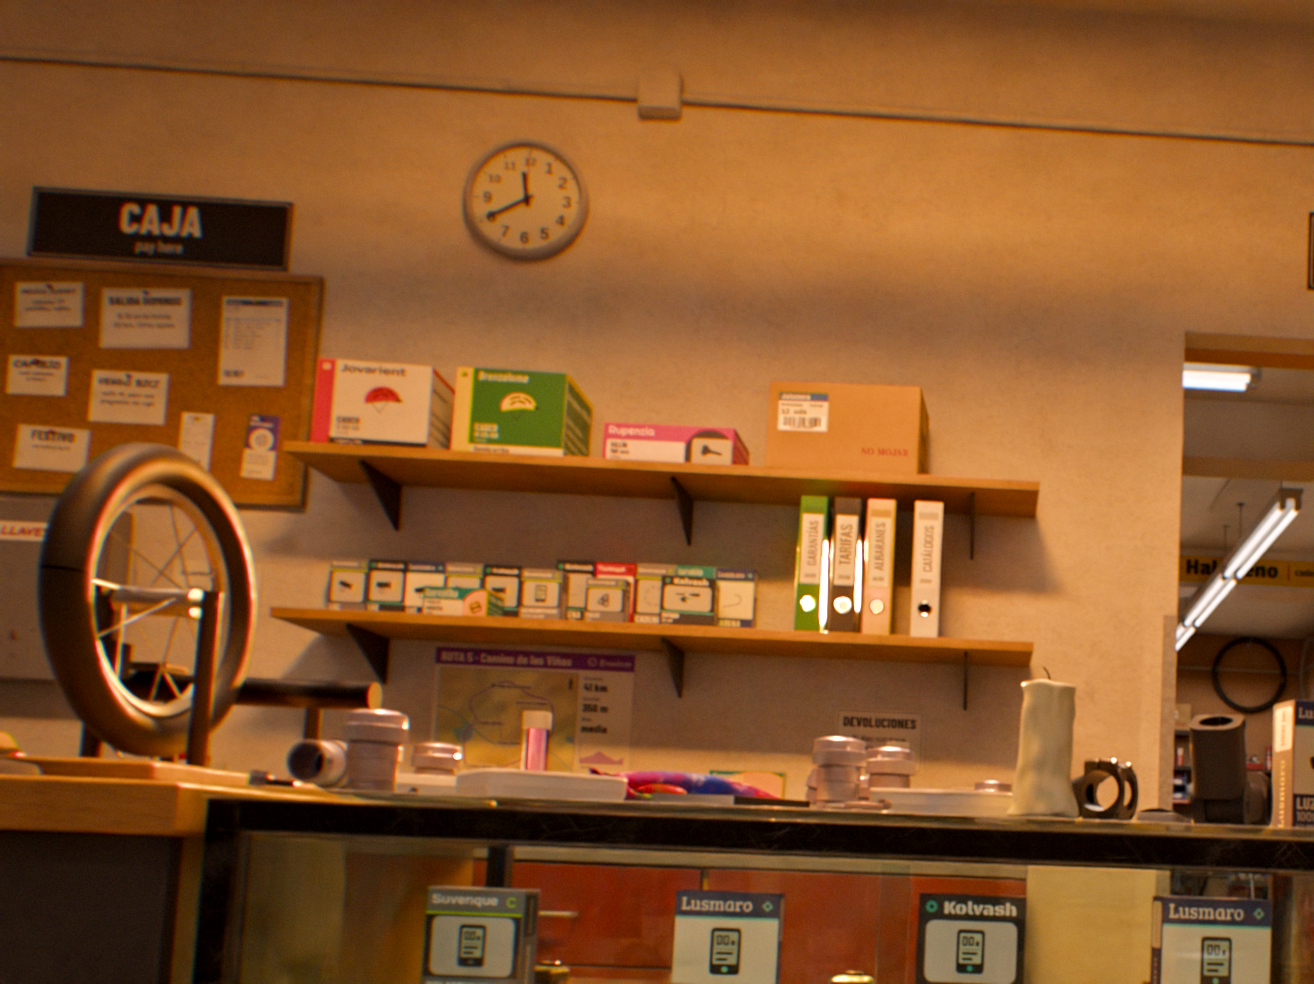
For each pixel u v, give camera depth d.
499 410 2.953
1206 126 3.332
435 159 3.220
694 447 2.984
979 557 3.212
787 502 3.167
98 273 3.140
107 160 3.177
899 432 2.991
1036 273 3.277
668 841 1.051
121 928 1.023
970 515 3.220
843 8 3.306
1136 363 3.273
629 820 1.050
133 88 3.194
